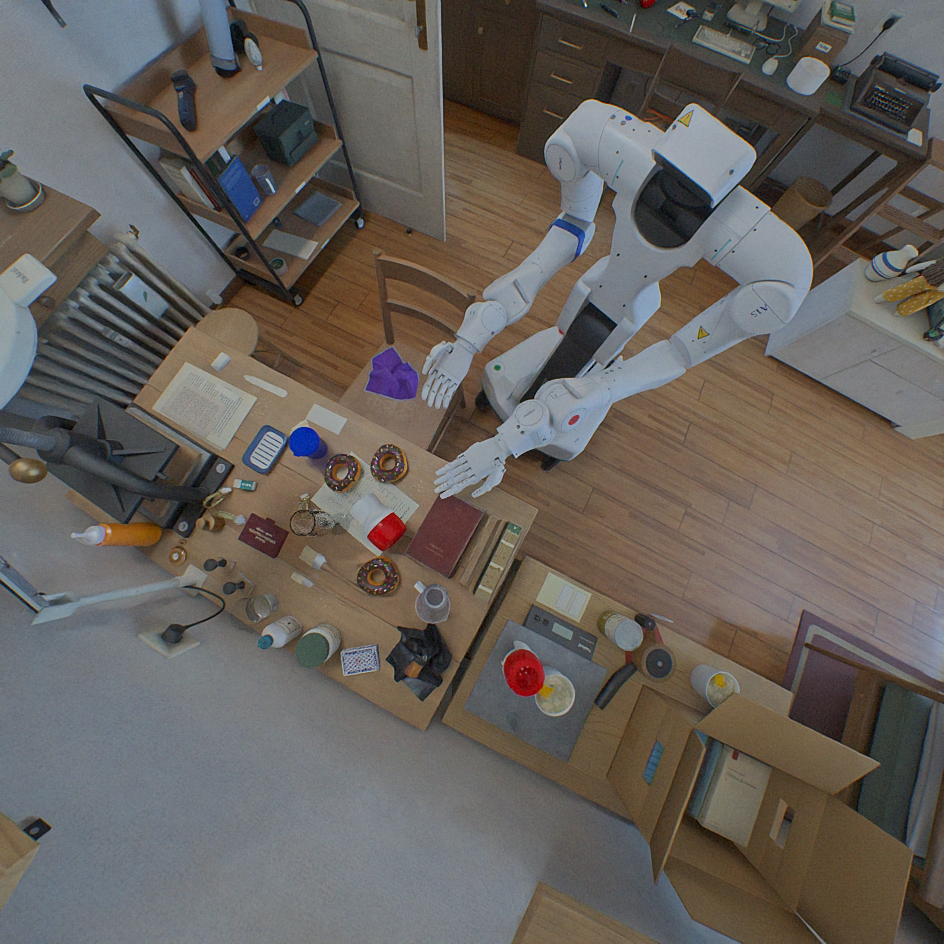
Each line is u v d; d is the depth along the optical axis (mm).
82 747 366
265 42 1155
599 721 820
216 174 1263
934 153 1378
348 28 1133
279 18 1195
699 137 403
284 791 455
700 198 455
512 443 694
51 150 950
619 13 1421
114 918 258
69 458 592
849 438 1772
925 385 1495
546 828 641
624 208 561
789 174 1995
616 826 751
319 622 782
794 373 1852
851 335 1490
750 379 1831
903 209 1846
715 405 1787
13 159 890
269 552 799
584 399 668
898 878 497
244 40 1101
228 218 1279
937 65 1364
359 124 1487
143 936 258
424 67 1150
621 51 1468
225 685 586
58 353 1117
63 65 882
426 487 861
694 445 1731
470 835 541
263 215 1357
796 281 461
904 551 1637
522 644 802
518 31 1723
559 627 845
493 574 694
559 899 345
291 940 305
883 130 1411
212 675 591
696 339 646
